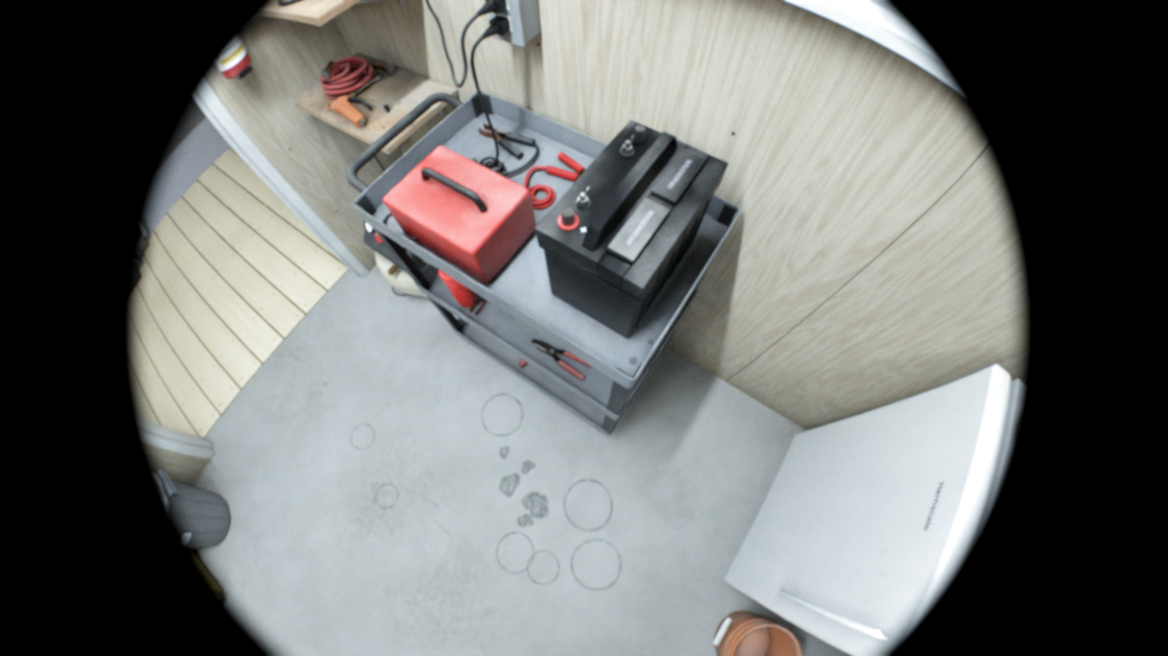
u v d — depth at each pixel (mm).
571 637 1127
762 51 494
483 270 677
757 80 533
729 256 882
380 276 1641
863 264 675
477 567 1212
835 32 418
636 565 1206
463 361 1485
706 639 1112
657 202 545
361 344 1521
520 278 732
